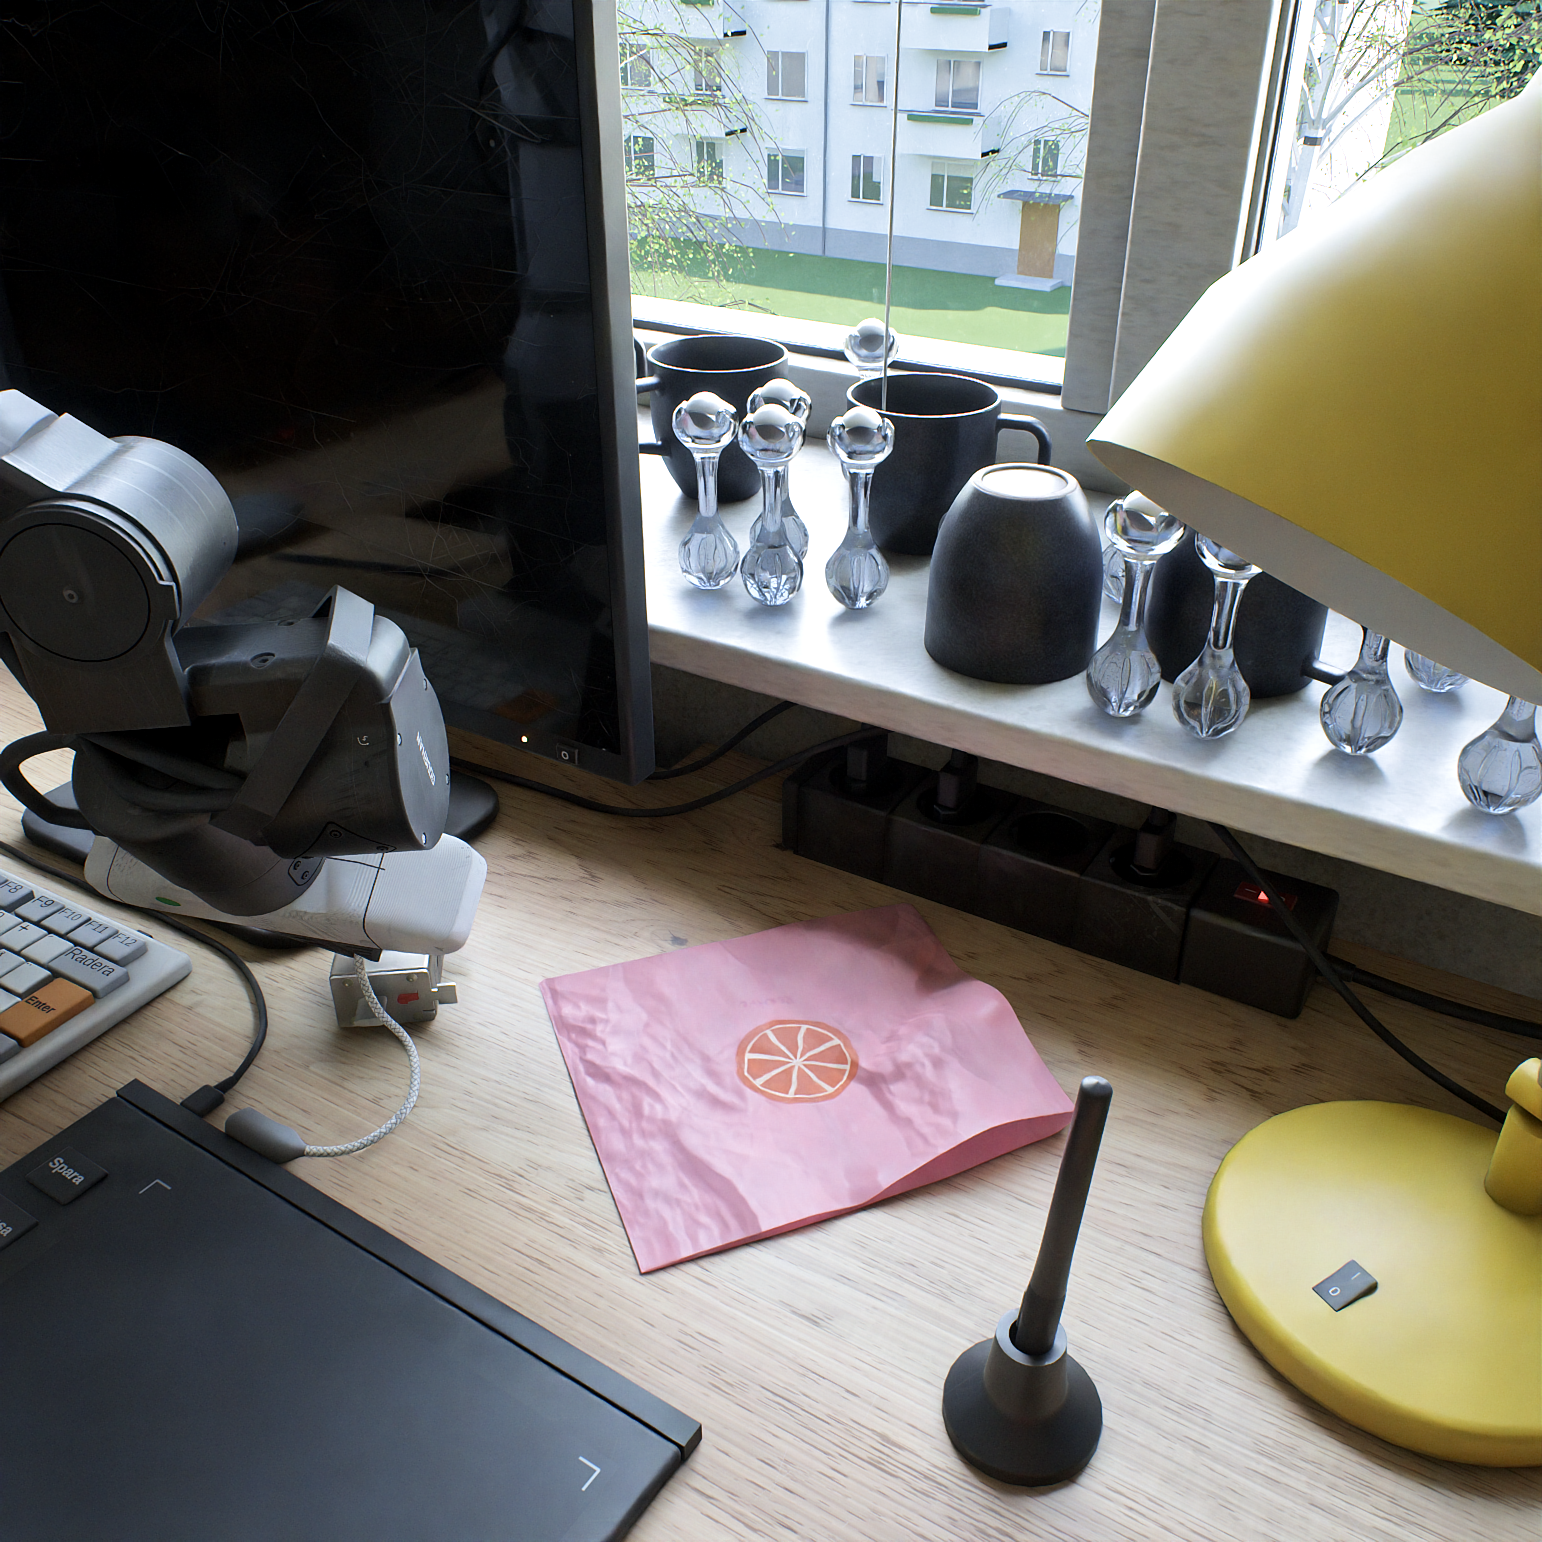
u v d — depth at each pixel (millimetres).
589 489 563
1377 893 843
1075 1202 431
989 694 683
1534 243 273
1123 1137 603
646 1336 520
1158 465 366
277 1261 536
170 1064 642
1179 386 296
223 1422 479
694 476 884
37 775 855
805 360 1006
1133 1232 560
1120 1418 491
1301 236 299
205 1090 616
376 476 624
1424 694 683
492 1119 613
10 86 636
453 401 581
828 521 875
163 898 535
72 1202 561
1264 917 661
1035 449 929
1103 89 812
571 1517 451
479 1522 450
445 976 694
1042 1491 469
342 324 594
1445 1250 523
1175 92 773
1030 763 664
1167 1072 637
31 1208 558
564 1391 490
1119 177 828
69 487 405
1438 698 679
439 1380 493
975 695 682
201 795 432
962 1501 466
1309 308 281
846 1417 492
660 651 754
